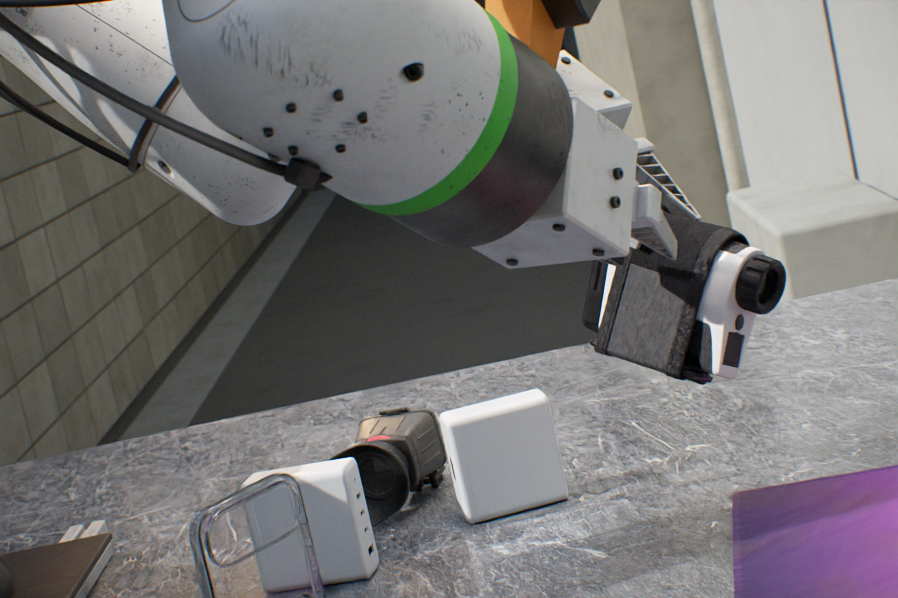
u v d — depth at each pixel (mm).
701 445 1433
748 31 6193
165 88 1155
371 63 724
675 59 7551
